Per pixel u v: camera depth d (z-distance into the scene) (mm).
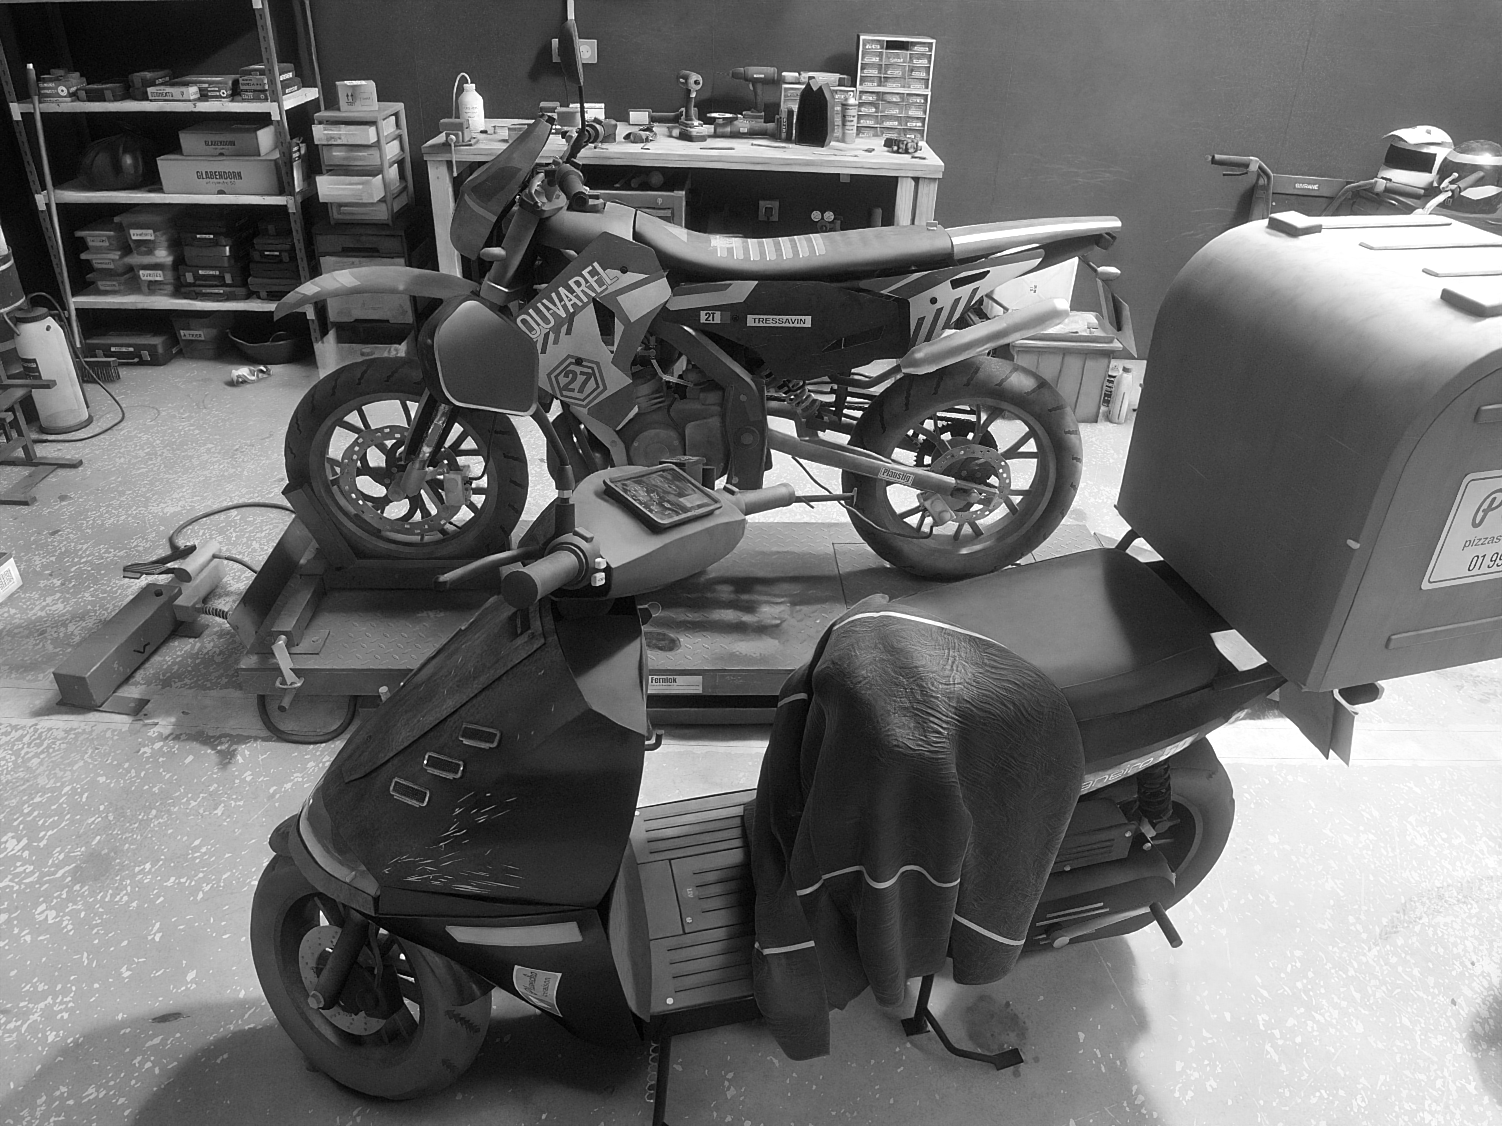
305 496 2420
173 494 3360
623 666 1231
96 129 4215
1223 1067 1770
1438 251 1368
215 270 4145
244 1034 1750
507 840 1229
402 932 1332
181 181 3923
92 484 3399
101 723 2406
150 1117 1611
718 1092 1708
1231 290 1425
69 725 2393
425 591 2587
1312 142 4254
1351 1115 1693
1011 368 2417
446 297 2219
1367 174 4320
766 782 1662
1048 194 4384
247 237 4262
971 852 1456
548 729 1188
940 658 1430
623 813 1206
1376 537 1214
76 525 3170
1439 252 1364
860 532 2619
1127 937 2007
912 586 2697
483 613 1427
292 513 3283
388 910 1278
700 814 1809
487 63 4104
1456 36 4016
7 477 3420
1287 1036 1823
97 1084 1651
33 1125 1582
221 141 3888
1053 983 1913
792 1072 1744
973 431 2613
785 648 2446
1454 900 2100
